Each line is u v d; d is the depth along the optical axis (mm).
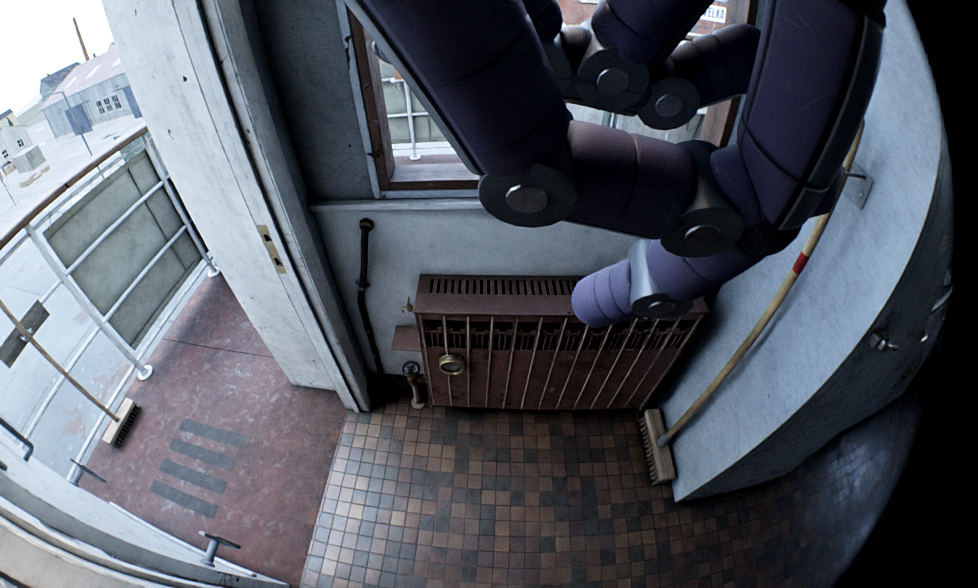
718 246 65
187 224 2120
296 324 1296
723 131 674
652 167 62
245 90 676
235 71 647
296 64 761
